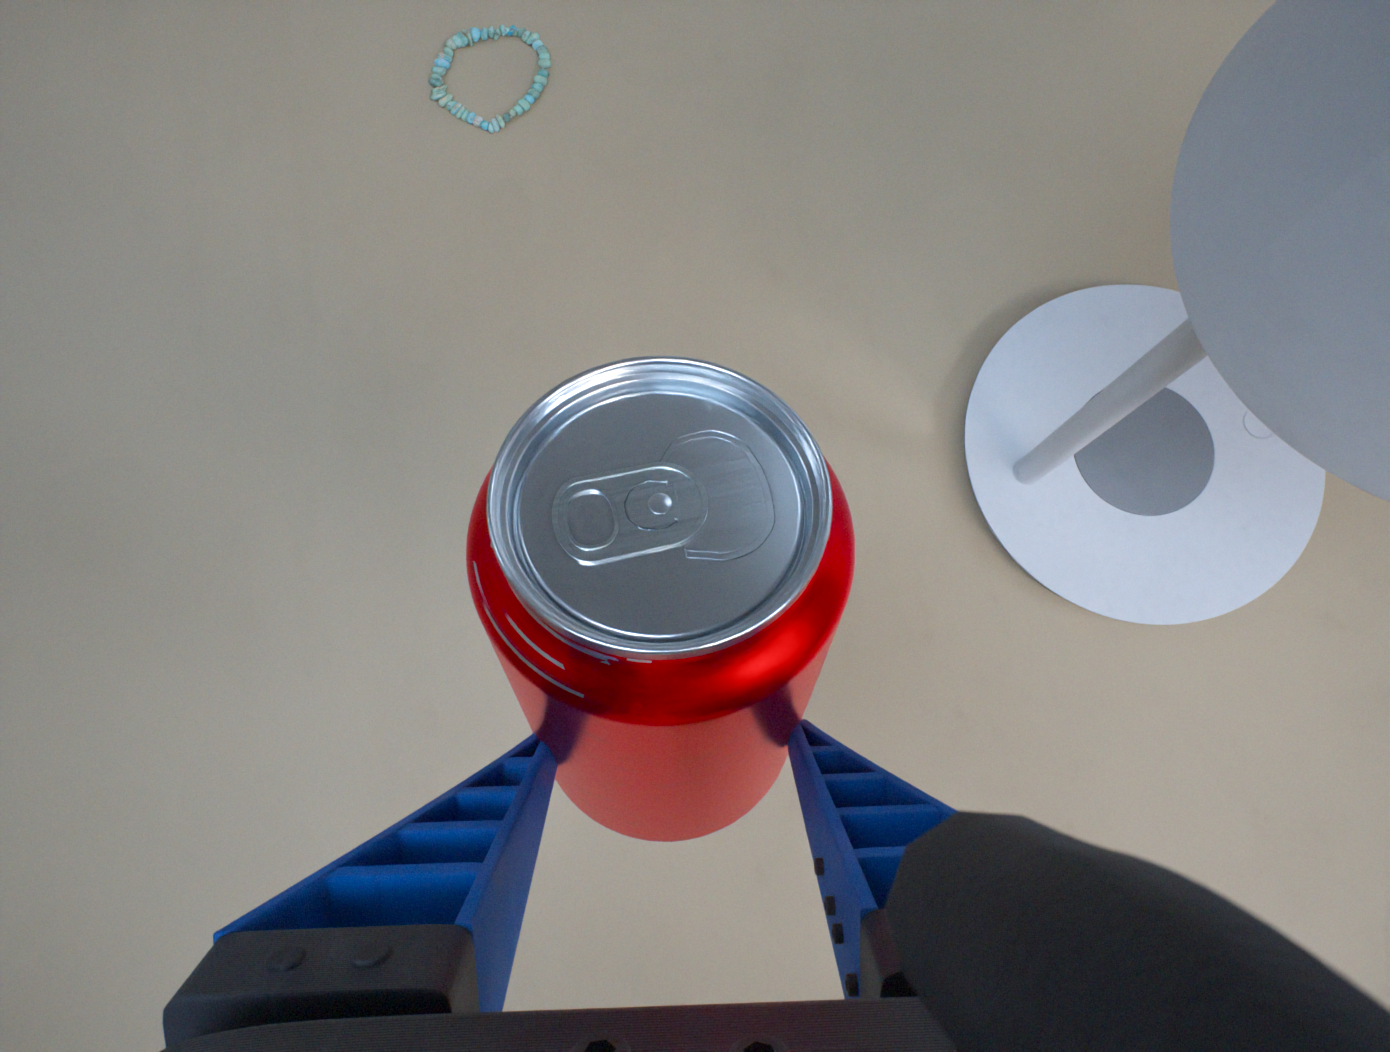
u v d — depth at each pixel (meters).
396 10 0.581
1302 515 0.487
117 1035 0.455
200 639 0.496
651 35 0.575
